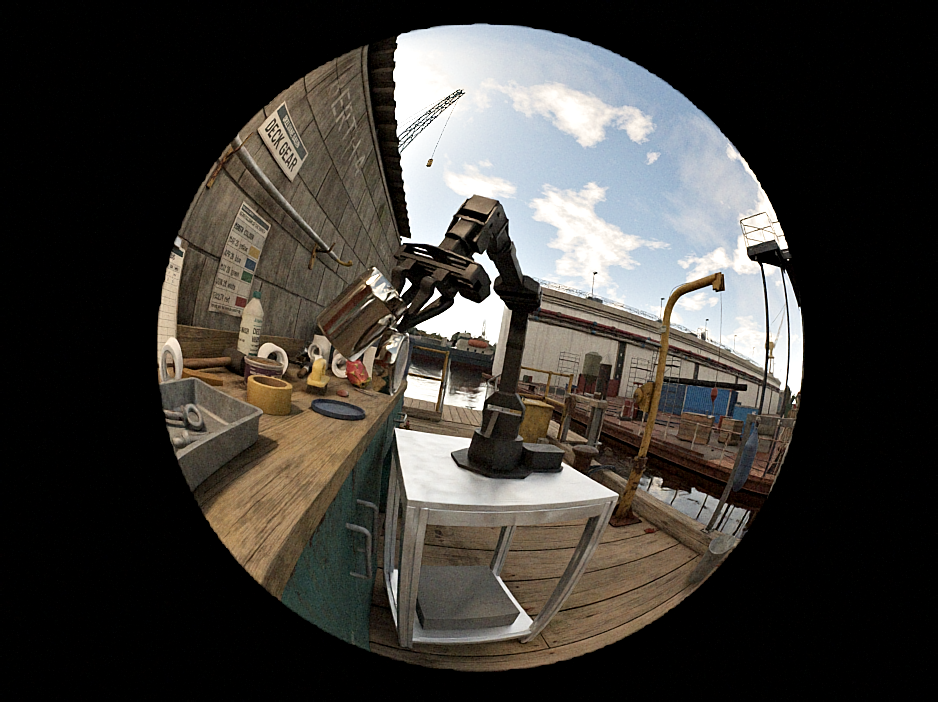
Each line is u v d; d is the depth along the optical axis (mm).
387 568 870
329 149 1068
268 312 1047
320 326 310
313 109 680
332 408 592
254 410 297
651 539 1485
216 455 168
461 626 579
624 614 662
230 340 707
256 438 285
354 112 1077
